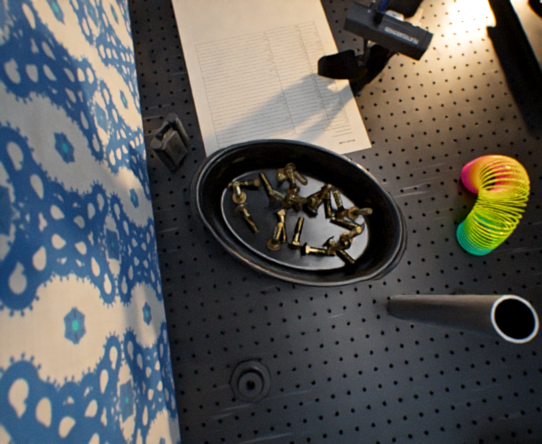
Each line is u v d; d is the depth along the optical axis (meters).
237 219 0.554
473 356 0.514
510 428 0.491
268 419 0.491
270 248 0.530
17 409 0.207
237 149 0.520
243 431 0.487
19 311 0.223
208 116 0.609
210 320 0.524
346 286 0.538
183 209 0.567
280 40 0.650
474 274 0.544
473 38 0.654
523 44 0.638
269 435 0.486
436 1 0.675
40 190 0.270
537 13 0.624
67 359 0.263
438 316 0.377
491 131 0.606
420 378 0.506
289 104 0.616
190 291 0.534
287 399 0.498
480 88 0.628
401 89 0.626
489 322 0.291
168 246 0.552
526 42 0.615
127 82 0.565
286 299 0.533
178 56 0.640
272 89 0.623
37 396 0.225
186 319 0.524
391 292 0.536
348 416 0.493
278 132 0.602
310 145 0.516
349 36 0.654
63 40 0.362
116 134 0.466
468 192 0.578
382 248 0.505
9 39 0.271
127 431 0.336
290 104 0.616
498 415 0.495
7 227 0.227
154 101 0.616
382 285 0.539
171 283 0.537
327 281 0.477
